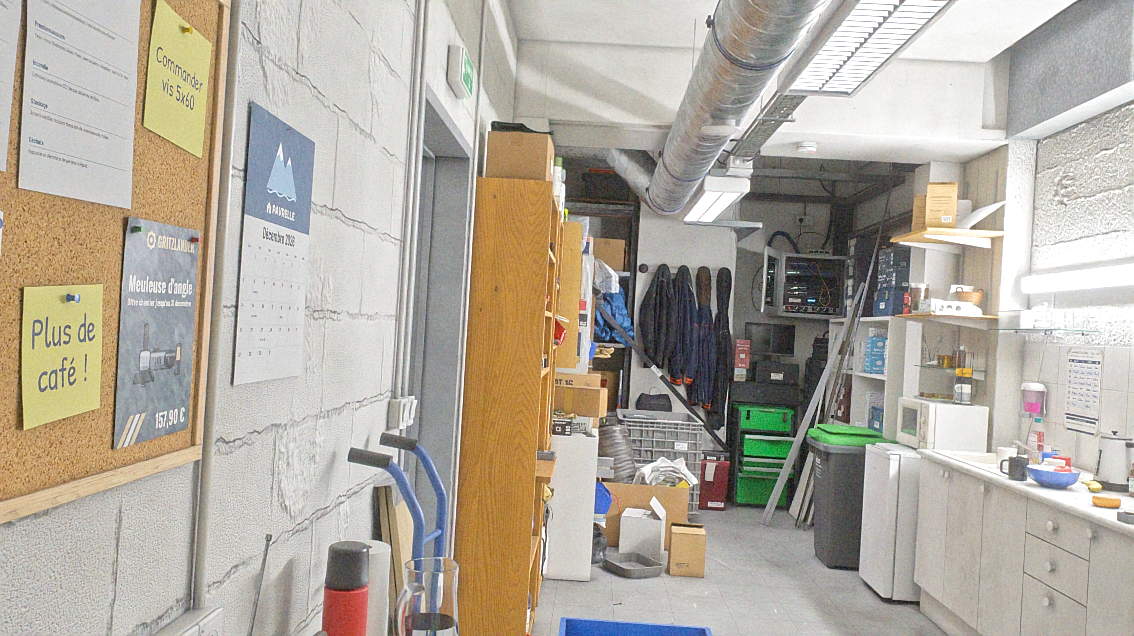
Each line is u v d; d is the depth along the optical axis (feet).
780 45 7.908
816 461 19.389
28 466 2.743
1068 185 15.213
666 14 14.892
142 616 3.599
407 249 7.878
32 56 2.631
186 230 3.683
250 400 4.607
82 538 3.134
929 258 18.309
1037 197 16.195
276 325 4.874
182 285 3.673
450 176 11.489
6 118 2.540
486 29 12.432
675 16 14.960
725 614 15.016
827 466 18.488
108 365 3.163
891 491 16.248
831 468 18.394
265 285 4.679
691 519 22.617
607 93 16.603
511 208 11.937
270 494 4.981
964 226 16.430
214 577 4.285
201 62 3.731
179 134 3.576
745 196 26.401
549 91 16.638
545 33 16.220
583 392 17.205
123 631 3.455
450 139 10.382
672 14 14.875
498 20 13.677
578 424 17.169
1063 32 14.364
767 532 21.619
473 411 11.917
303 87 5.127
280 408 5.060
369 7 6.413
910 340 18.891
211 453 4.030
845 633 14.398
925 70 16.426
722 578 17.249
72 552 3.078
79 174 2.905
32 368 2.723
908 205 22.166
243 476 4.573
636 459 20.887
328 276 5.815
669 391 24.697
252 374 4.574
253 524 4.751
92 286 3.021
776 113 13.000
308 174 5.256
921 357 18.288
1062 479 11.934
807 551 19.897
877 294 20.764
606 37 16.241
